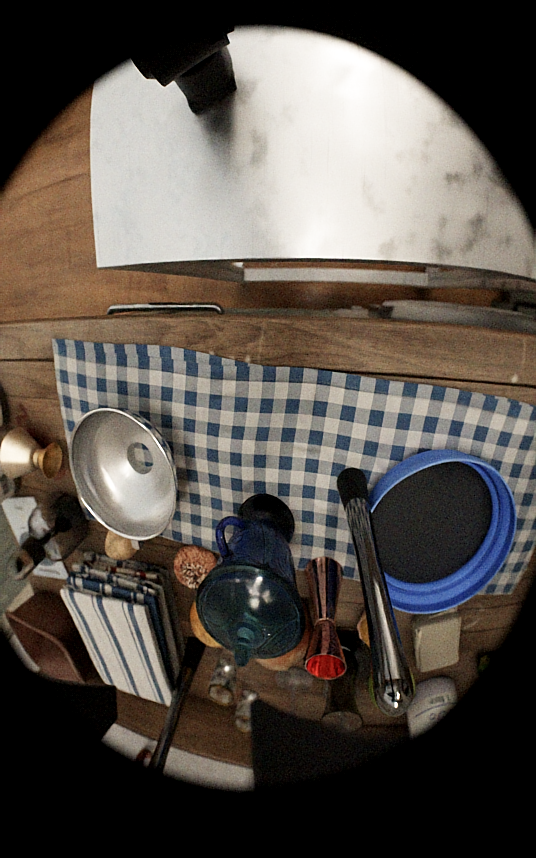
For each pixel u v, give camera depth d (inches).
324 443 12.07
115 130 11.16
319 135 10.10
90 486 12.98
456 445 11.06
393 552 12.83
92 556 16.63
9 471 13.38
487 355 9.98
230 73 9.44
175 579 16.24
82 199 44.92
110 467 13.40
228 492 13.65
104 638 15.38
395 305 23.85
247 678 18.04
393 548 12.76
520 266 9.93
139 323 12.09
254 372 11.67
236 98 10.15
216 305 15.42
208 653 17.89
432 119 9.09
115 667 16.29
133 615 13.80
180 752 16.96
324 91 9.56
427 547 12.39
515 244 9.73
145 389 12.81
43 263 49.56
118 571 15.59
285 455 12.55
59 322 12.79
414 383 10.70
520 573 12.16
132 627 14.26
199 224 11.85
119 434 12.86
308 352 11.20
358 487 11.07
